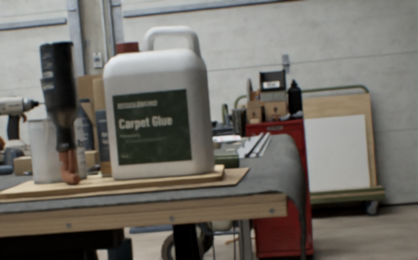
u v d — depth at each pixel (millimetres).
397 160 7828
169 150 1817
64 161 1856
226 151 2957
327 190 7703
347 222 7126
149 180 1790
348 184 7679
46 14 8122
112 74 1829
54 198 1739
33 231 1610
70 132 1843
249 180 1796
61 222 1602
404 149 7811
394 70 7762
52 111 1824
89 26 8156
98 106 1971
